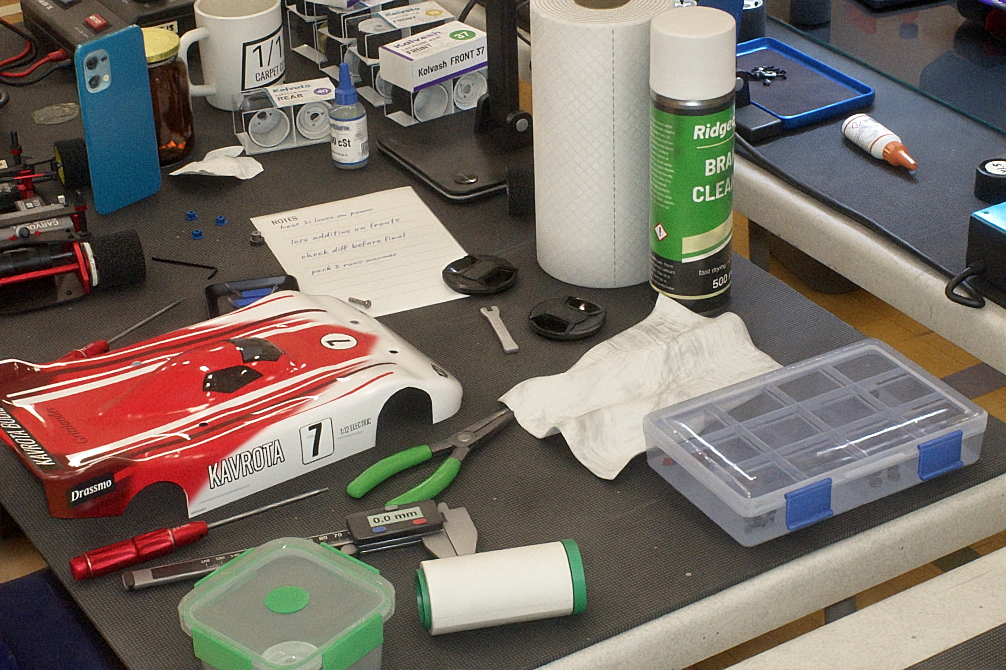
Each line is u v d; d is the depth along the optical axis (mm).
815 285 3296
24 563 2764
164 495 1549
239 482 1532
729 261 1738
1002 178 1883
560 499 1529
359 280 1813
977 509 1530
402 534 1480
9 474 1581
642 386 1644
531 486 1544
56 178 1963
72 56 2187
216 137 2066
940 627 1398
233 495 1536
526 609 1385
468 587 1377
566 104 1716
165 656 1392
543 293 1785
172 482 1563
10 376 1583
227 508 1532
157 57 1957
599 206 1750
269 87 2057
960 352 3138
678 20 1653
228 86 2098
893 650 1380
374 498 1537
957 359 3121
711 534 1487
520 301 1775
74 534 1512
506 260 1816
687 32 1632
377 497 1538
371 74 2114
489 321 1743
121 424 1539
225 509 1531
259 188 1969
